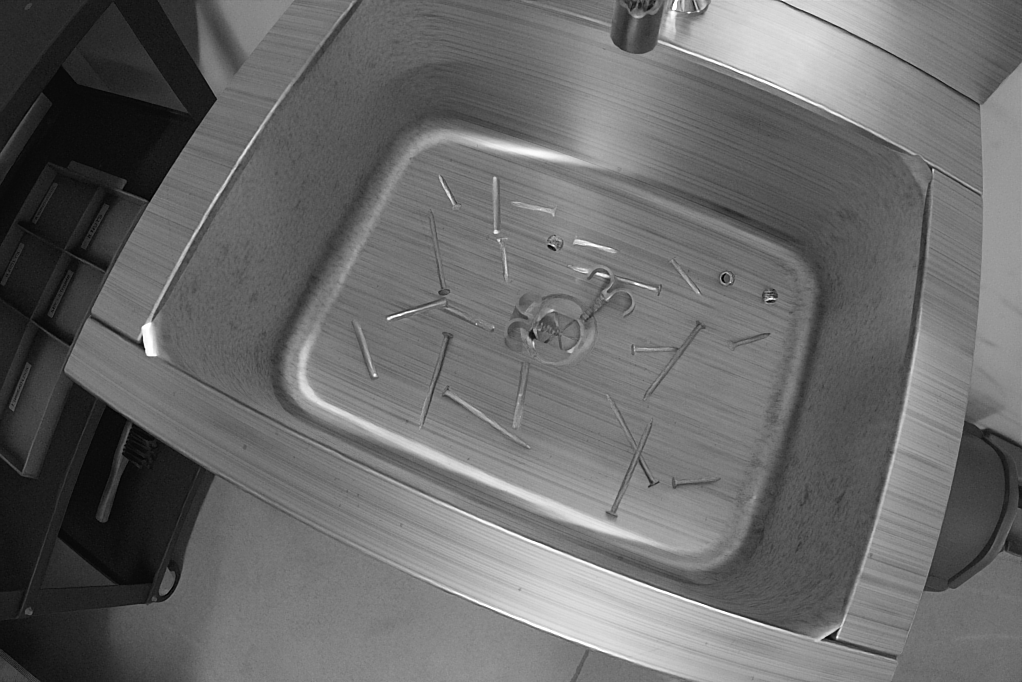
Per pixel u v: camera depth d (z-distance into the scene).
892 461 0.288
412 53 0.459
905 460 0.287
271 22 0.665
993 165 0.412
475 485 0.442
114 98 0.837
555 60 0.423
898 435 0.292
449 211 0.518
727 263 0.501
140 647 1.039
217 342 0.381
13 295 0.751
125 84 0.983
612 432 0.463
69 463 0.656
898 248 0.364
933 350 0.304
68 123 0.850
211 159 0.346
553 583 0.275
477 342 0.486
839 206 0.425
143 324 0.315
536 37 0.408
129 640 1.042
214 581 1.089
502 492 0.443
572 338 0.493
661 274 0.499
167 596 1.046
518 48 0.426
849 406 0.363
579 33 0.389
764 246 0.497
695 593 0.325
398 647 1.057
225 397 0.304
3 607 0.568
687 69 0.379
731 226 0.500
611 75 0.415
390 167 0.521
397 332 0.488
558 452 0.459
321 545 1.114
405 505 0.287
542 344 0.486
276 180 0.390
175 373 0.307
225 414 0.300
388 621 1.072
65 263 0.754
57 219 0.787
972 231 0.327
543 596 0.273
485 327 0.485
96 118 0.848
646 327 0.488
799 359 0.465
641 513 0.443
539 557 0.279
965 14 0.301
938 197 0.334
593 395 0.473
